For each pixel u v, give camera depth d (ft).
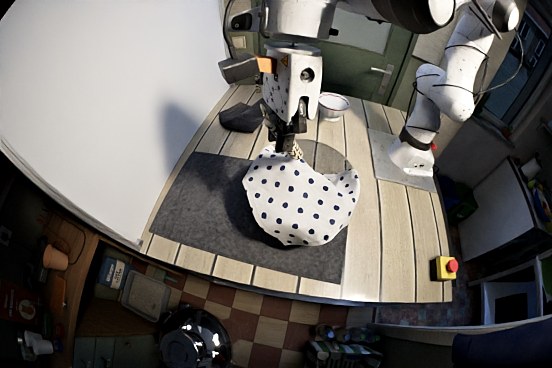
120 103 1.037
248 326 3.784
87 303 2.306
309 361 3.107
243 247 1.655
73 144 0.723
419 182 2.022
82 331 1.350
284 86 0.667
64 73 0.417
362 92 3.274
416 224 1.797
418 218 1.831
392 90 2.956
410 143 1.808
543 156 1.840
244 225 1.750
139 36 0.859
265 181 1.348
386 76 2.743
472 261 4.372
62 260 1.316
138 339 2.448
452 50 0.807
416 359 1.835
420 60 2.158
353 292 1.500
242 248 1.651
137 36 0.839
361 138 2.365
